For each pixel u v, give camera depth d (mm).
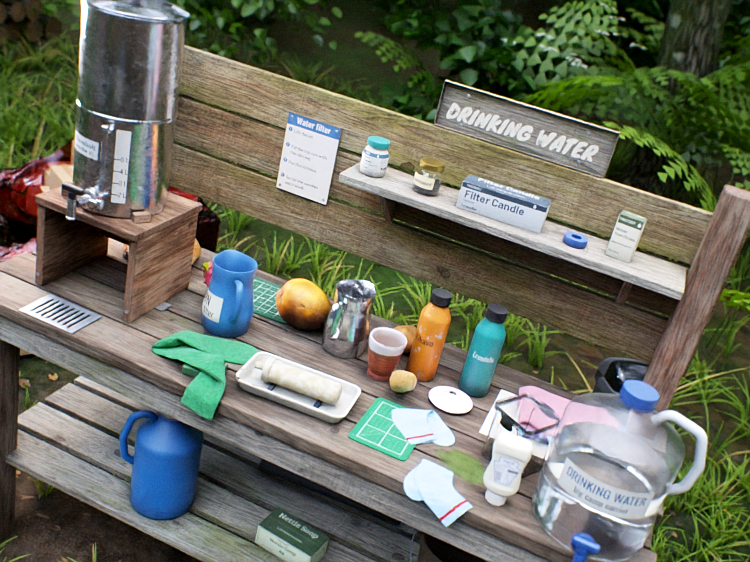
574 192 1901
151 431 1998
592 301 1972
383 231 2116
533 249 1983
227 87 2144
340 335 1956
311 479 1725
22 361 3012
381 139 1950
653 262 1846
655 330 1938
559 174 1900
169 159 1901
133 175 1830
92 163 1814
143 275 1904
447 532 1640
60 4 6006
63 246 2011
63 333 1838
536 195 1886
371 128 2034
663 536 2719
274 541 2033
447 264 2080
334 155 2089
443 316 1900
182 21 1750
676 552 2842
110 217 1865
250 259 1970
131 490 2077
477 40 5811
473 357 1922
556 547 1552
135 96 1748
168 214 1946
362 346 1990
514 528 1574
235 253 1985
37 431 2263
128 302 1901
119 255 2210
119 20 1674
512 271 2022
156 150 1838
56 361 1891
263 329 2029
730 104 5391
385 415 1809
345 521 2207
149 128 1798
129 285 1883
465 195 1876
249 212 2248
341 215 2146
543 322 2037
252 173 2203
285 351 1960
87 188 1843
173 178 2304
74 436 2277
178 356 1801
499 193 1848
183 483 2041
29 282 1994
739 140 5289
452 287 2097
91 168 1820
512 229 1841
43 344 1888
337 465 1674
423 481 1632
